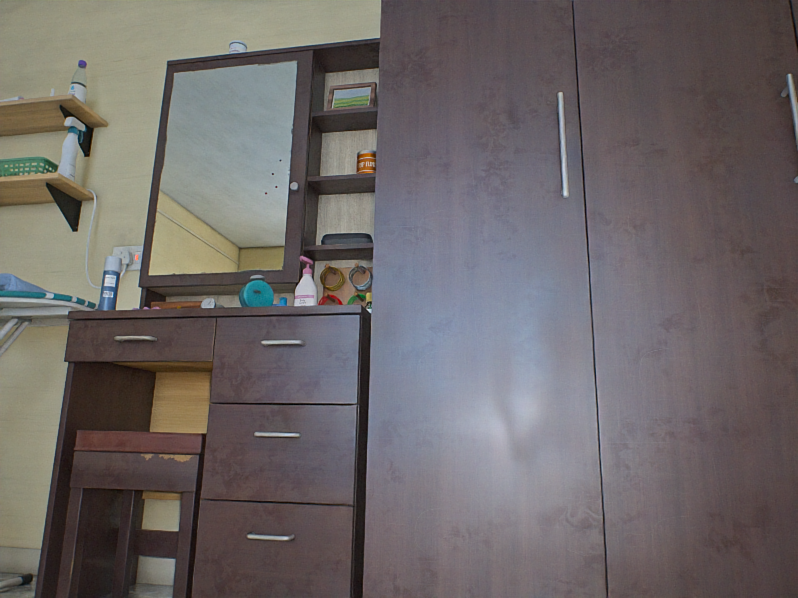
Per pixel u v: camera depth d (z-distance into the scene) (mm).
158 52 2314
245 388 1456
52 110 2163
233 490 1401
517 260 1243
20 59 2440
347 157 2019
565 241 1234
